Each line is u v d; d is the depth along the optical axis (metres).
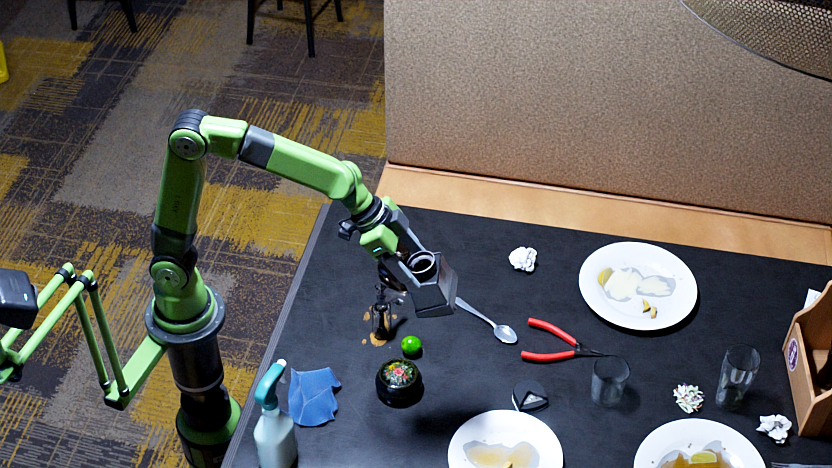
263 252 3.565
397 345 2.301
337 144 3.998
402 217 1.850
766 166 2.924
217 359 2.174
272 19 4.661
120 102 4.199
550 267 2.481
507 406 2.179
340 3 4.763
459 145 3.101
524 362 2.267
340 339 2.312
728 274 2.466
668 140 2.935
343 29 4.598
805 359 2.136
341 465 2.066
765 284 2.442
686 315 2.333
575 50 2.797
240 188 3.807
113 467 2.904
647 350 2.292
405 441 2.111
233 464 2.061
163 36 4.564
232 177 3.852
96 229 3.640
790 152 2.871
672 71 2.776
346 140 4.017
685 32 2.690
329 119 4.113
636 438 2.116
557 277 2.457
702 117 2.856
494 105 2.973
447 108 3.014
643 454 2.058
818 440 2.101
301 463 2.067
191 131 1.734
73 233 3.623
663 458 2.066
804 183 2.934
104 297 3.398
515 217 3.056
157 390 3.118
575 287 2.434
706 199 3.056
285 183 3.829
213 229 3.646
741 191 3.006
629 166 3.028
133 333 3.285
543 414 2.163
